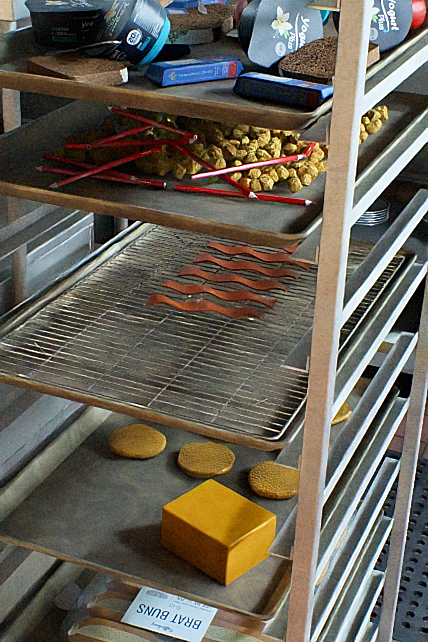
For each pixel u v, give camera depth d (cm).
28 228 151.7
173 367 139.6
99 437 175.2
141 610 169.3
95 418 179.1
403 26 142.8
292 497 162.2
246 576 145.6
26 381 134.3
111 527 154.1
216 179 132.5
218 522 145.2
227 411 130.3
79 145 136.9
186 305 155.7
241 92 121.0
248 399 137.2
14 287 167.6
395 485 295.4
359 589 179.8
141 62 128.1
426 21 161.1
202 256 170.9
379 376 169.9
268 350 149.3
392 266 172.2
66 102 411.1
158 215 117.1
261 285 162.7
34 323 149.5
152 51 127.2
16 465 163.7
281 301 163.8
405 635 243.2
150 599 171.6
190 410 134.2
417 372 183.8
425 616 248.7
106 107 150.3
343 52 101.8
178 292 165.4
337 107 104.2
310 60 127.0
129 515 156.8
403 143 150.9
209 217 122.8
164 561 147.8
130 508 158.3
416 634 243.2
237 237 115.8
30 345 143.9
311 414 119.5
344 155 105.8
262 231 112.9
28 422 174.0
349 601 179.7
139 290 160.8
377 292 168.0
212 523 144.9
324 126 110.9
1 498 156.3
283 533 133.1
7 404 157.4
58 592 179.0
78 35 132.4
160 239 179.1
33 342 149.0
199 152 139.0
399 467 192.3
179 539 147.3
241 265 168.4
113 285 166.8
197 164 135.1
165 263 170.5
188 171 134.8
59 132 148.6
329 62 125.7
